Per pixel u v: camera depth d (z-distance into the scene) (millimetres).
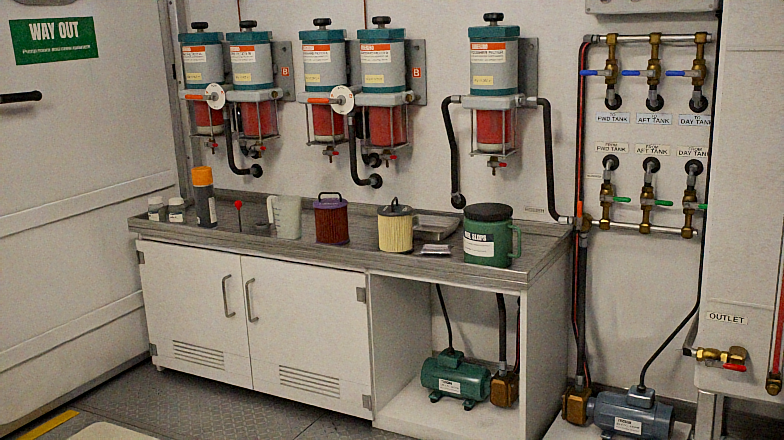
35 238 2355
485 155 2147
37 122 2321
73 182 2456
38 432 2364
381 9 2359
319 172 2636
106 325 2633
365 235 2362
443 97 2336
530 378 2055
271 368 2440
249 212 2683
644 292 2205
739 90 1601
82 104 2457
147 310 2657
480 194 2362
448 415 2274
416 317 2479
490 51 2051
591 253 2251
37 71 2304
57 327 2447
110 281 2629
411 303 2436
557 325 2238
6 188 2253
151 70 2695
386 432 2290
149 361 2819
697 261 2110
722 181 1664
